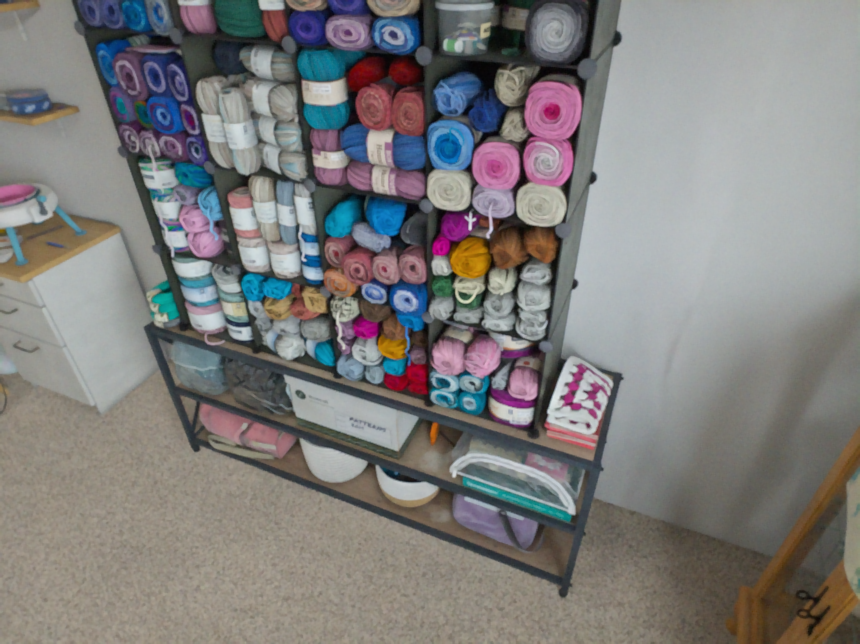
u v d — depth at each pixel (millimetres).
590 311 1639
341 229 1396
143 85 1365
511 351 1458
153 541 1953
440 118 1135
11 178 2456
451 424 1530
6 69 2078
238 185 1531
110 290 2337
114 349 2423
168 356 2760
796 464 1645
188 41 1271
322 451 1905
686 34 1171
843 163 1185
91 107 2008
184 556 1903
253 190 1415
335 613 1746
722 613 1736
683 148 1294
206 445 2204
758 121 1205
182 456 2255
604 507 2048
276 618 1732
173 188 1563
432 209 1218
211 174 1502
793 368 1484
